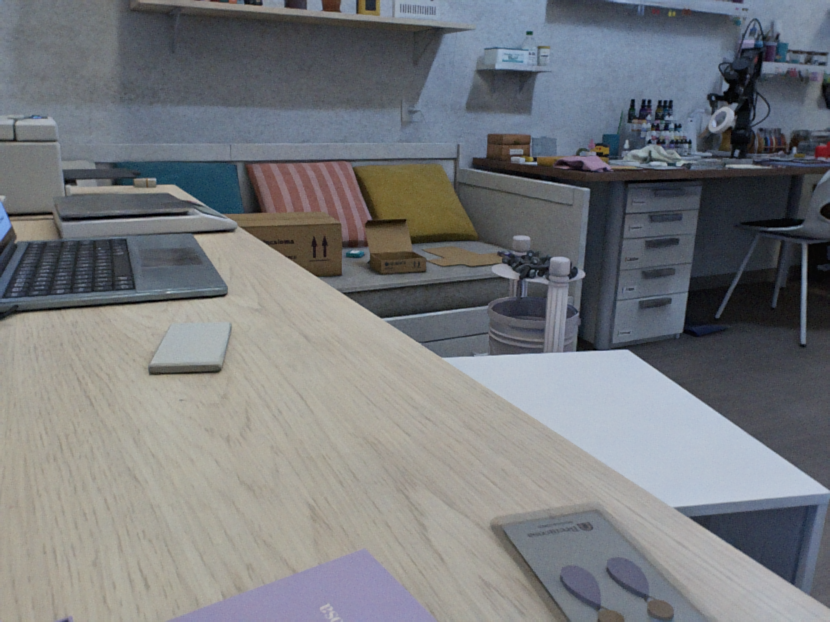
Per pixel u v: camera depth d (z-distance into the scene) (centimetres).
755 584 30.0
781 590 29.7
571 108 327.3
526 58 296.5
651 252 287.7
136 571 29.9
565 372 140.7
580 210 234.8
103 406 45.8
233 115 260.3
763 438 216.8
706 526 124.9
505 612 28.0
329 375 52.0
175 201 109.6
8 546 31.4
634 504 35.9
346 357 55.7
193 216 104.2
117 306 67.9
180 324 60.1
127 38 238.6
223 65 254.4
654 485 99.1
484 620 27.5
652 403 126.8
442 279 221.9
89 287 70.4
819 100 402.9
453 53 293.7
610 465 104.3
